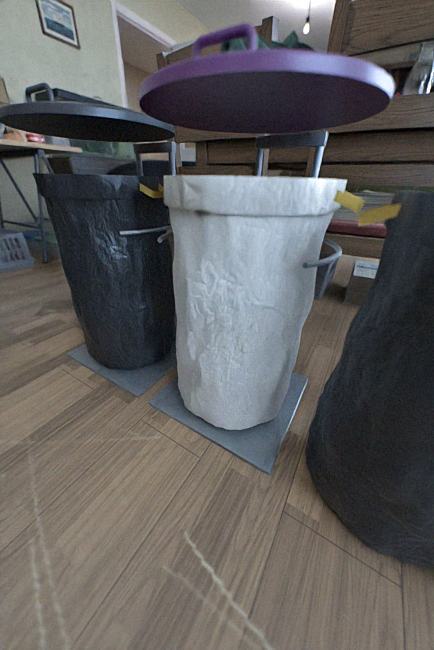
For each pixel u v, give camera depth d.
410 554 0.380
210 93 0.308
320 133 0.506
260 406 0.565
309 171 0.691
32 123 0.509
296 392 0.751
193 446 0.604
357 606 0.381
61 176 0.501
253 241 0.361
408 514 0.338
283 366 0.516
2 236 1.580
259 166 0.596
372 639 0.354
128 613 0.370
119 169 1.859
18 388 0.756
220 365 0.494
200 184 0.339
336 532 0.461
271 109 0.369
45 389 0.755
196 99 0.332
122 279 0.627
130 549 0.434
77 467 0.554
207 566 0.417
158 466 0.560
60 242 0.616
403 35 0.486
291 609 0.377
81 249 0.591
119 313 0.678
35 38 1.992
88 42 2.303
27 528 0.456
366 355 0.342
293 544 0.444
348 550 0.439
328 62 0.239
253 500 0.504
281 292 0.416
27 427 0.640
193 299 0.447
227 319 0.435
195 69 0.255
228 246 0.371
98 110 0.433
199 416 0.667
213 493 0.514
